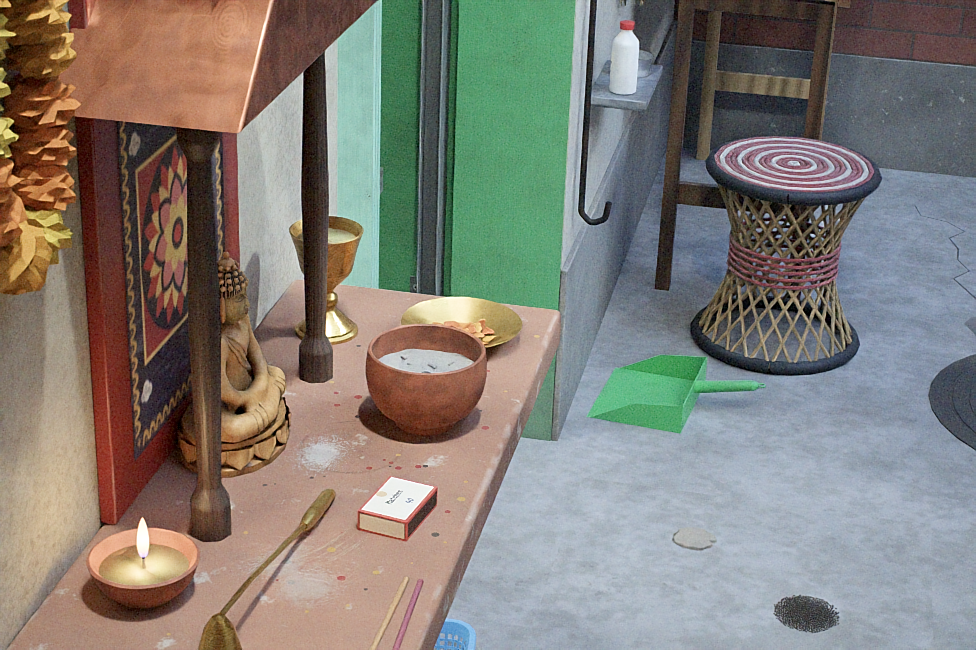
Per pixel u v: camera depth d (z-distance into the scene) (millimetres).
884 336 3910
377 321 1525
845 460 3406
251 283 1487
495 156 3221
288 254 1581
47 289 1092
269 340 1484
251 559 1187
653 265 4216
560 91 3147
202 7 1070
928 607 2968
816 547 3123
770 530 3168
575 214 3383
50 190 1009
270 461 1301
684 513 3210
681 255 4276
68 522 1167
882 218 4540
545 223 3253
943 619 2938
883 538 3158
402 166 3308
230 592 1152
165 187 1232
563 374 3394
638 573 3028
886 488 3316
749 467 3369
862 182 3618
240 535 1213
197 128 1042
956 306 4067
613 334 3869
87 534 1201
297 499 1258
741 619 2917
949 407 3613
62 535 1160
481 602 2934
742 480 3324
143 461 1254
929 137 4814
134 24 1072
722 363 3761
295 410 1376
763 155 3749
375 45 3075
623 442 3438
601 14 3408
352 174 3170
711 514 3210
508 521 3164
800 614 2930
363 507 1222
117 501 1215
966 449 3462
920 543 3147
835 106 4832
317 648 1101
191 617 1125
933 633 2901
